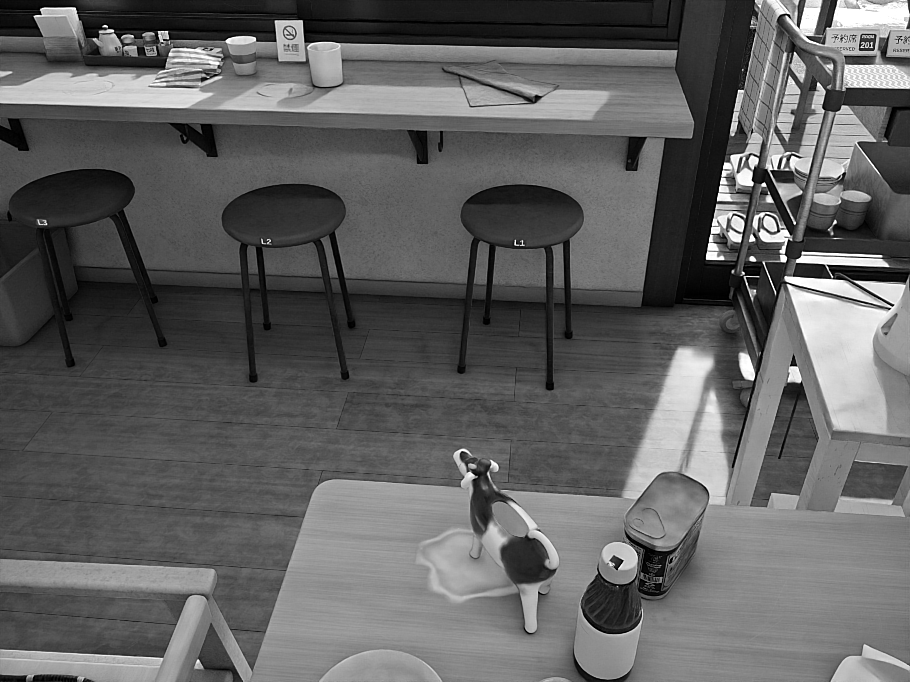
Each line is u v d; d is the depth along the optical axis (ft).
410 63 7.061
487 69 6.869
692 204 7.732
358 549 2.830
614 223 7.854
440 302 8.442
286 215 6.752
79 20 7.279
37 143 7.957
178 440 6.768
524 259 8.181
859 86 5.546
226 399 7.195
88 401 7.187
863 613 2.605
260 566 5.710
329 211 6.820
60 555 5.802
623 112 6.062
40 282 8.001
